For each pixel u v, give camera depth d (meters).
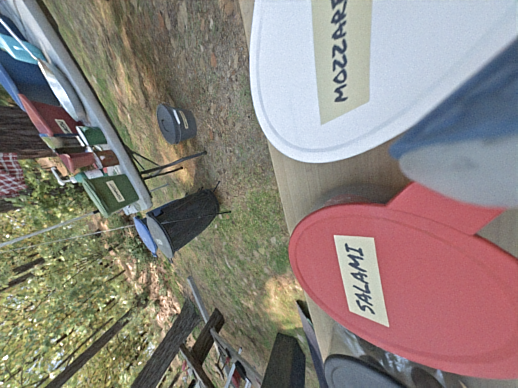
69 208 5.434
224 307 2.827
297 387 1.488
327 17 0.072
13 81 0.917
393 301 0.100
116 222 4.925
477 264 0.076
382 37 0.066
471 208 0.070
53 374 14.078
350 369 0.145
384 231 0.088
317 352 1.354
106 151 0.895
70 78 0.823
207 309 3.587
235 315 2.619
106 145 0.950
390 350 0.113
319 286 0.130
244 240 1.646
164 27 1.242
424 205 0.076
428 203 0.075
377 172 0.122
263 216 1.325
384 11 0.065
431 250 0.081
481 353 0.088
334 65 0.075
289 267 1.367
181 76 1.319
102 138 0.885
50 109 0.954
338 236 0.103
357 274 0.106
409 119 0.069
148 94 1.726
